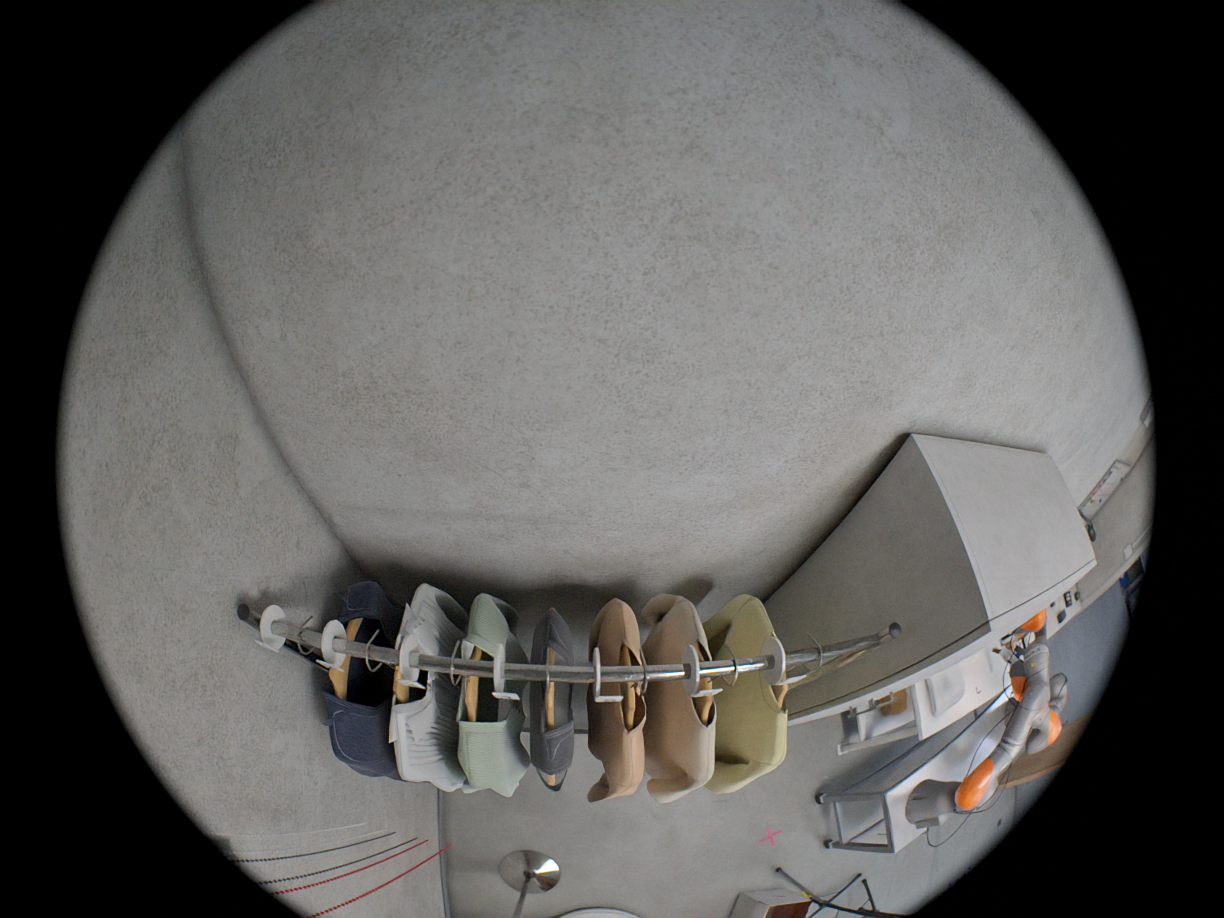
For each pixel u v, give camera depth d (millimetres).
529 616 1272
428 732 641
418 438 646
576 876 1181
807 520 880
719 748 828
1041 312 402
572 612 1242
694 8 195
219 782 256
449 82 256
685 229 408
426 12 175
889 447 694
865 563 751
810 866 1143
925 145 267
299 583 706
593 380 573
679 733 664
